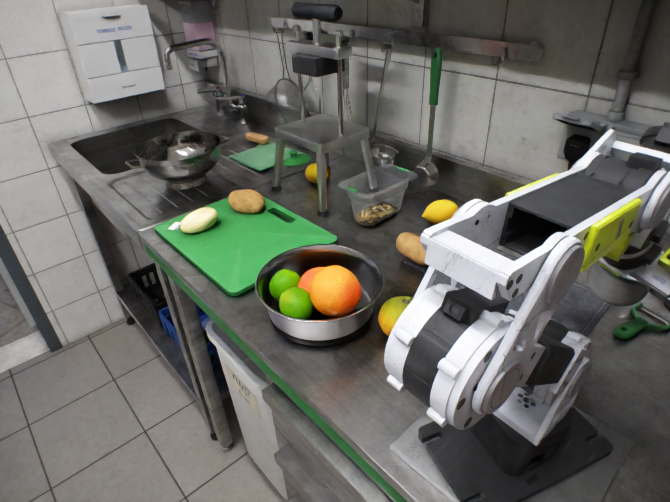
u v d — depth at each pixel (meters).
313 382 0.673
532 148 0.973
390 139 1.250
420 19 1.041
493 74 0.973
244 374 1.026
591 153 0.416
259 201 1.082
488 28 0.940
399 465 0.559
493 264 0.258
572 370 0.429
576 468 0.524
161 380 1.835
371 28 1.121
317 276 0.688
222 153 1.498
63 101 1.634
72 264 1.895
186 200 1.213
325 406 0.636
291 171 1.337
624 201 0.340
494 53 0.908
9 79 1.498
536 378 0.359
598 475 0.525
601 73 0.814
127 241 2.021
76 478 1.487
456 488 0.510
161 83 1.731
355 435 0.596
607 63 0.800
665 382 0.648
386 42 1.157
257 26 1.545
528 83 0.923
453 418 0.284
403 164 1.244
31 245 1.755
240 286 0.856
